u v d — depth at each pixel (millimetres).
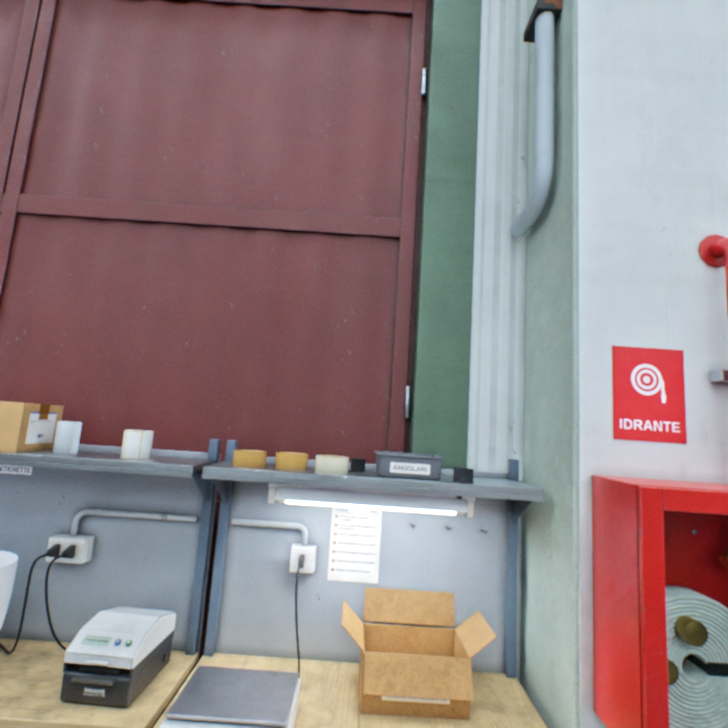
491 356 1697
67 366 1778
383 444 1738
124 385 1768
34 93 1926
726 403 1267
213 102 1948
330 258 1845
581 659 1169
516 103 1848
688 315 1304
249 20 1998
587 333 1295
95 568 1546
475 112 1828
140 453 1437
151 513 1553
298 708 1243
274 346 1792
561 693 1231
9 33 1985
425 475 1391
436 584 1542
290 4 1997
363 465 1504
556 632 1285
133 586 1538
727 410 1264
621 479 1148
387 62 1971
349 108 1945
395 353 1766
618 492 1105
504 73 1863
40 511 1573
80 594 1534
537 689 1385
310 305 1809
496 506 1580
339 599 1534
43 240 1854
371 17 2004
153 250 1846
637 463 1243
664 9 1452
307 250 1843
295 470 1413
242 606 1530
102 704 1192
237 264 1842
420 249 1784
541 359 1526
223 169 1894
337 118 1932
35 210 1852
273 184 1885
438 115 1825
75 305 1815
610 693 1083
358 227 1845
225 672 1231
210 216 1850
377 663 1245
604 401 1267
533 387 1581
